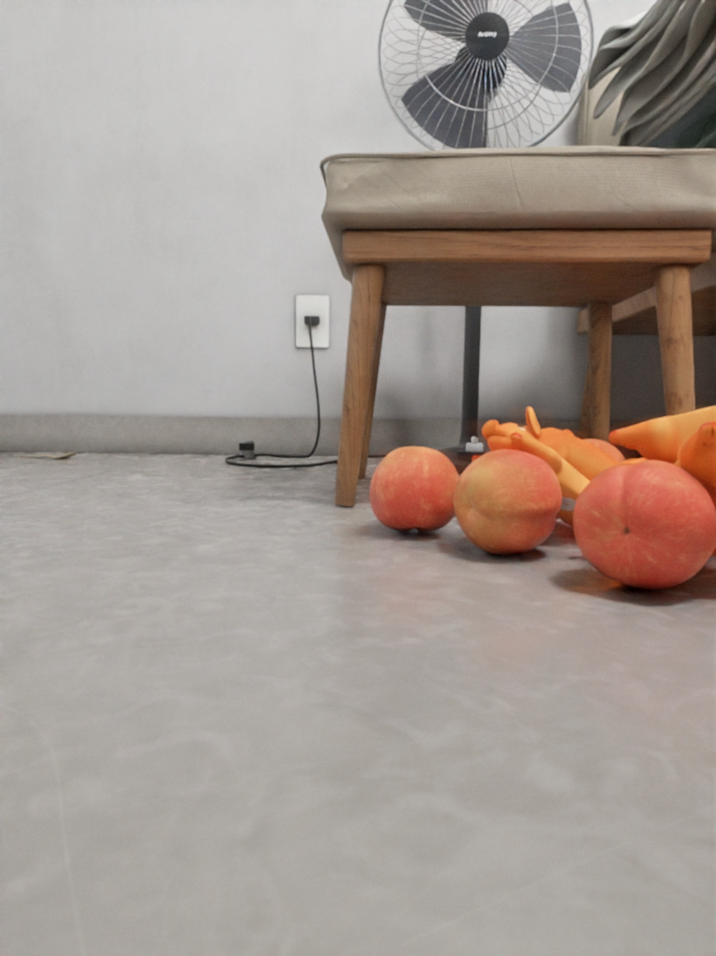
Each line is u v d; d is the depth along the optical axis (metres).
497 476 0.458
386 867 0.152
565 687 0.253
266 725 0.220
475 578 0.416
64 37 1.395
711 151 0.622
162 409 1.489
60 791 0.181
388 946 0.130
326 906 0.140
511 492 0.450
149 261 1.450
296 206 1.435
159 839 0.161
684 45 0.930
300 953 0.128
